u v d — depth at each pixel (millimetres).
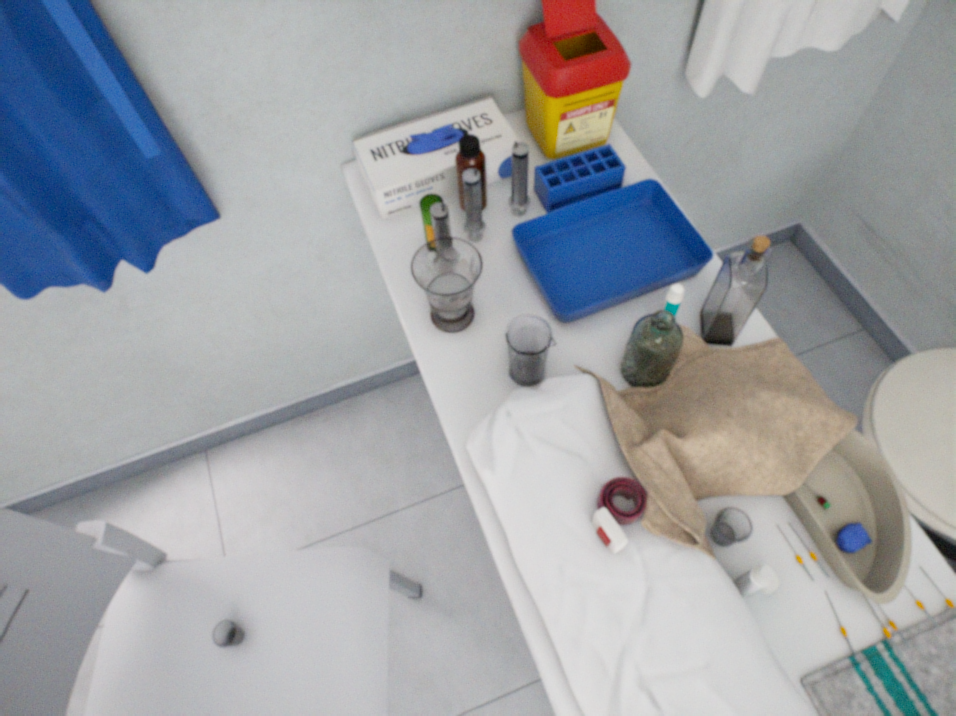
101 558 931
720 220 1665
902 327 1609
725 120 1342
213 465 1619
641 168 1024
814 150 1559
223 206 1050
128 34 787
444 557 1477
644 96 1198
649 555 644
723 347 855
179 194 933
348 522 1529
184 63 840
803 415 751
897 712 635
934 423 1037
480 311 903
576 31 935
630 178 1015
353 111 994
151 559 1047
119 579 973
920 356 1111
